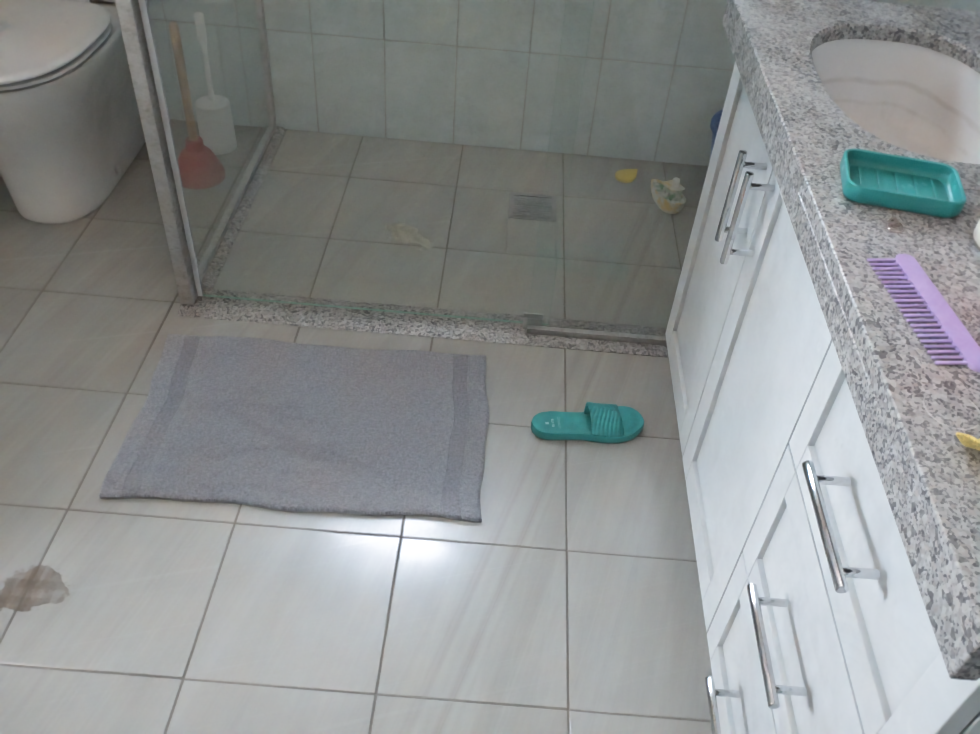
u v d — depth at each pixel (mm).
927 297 844
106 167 2314
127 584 1515
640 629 1519
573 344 2044
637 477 1770
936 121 1387
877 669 818
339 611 1505
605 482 1755
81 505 1629
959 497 667
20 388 1832
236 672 1414
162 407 1808
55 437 1742
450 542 1624
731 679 1261
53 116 2014
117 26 2178
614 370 1997
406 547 1610
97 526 1597
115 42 2153
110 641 1437
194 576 1535
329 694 1397
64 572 1524
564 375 1975
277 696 1389
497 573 1582
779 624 1086
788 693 960
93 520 1606
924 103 1399
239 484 1677
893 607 799
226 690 1390
